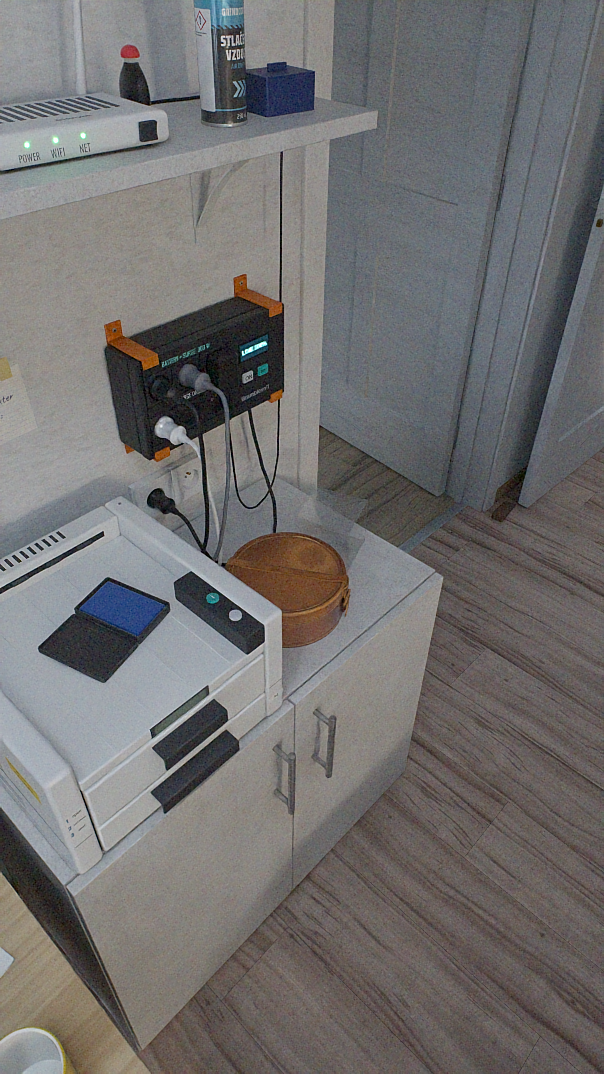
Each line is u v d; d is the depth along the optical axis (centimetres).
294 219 126.4
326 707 120.6
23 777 83.0
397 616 125.3
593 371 248.3
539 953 151.4
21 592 102.9
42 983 79.8
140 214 103.6
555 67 176.4
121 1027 139.3
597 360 246.0
